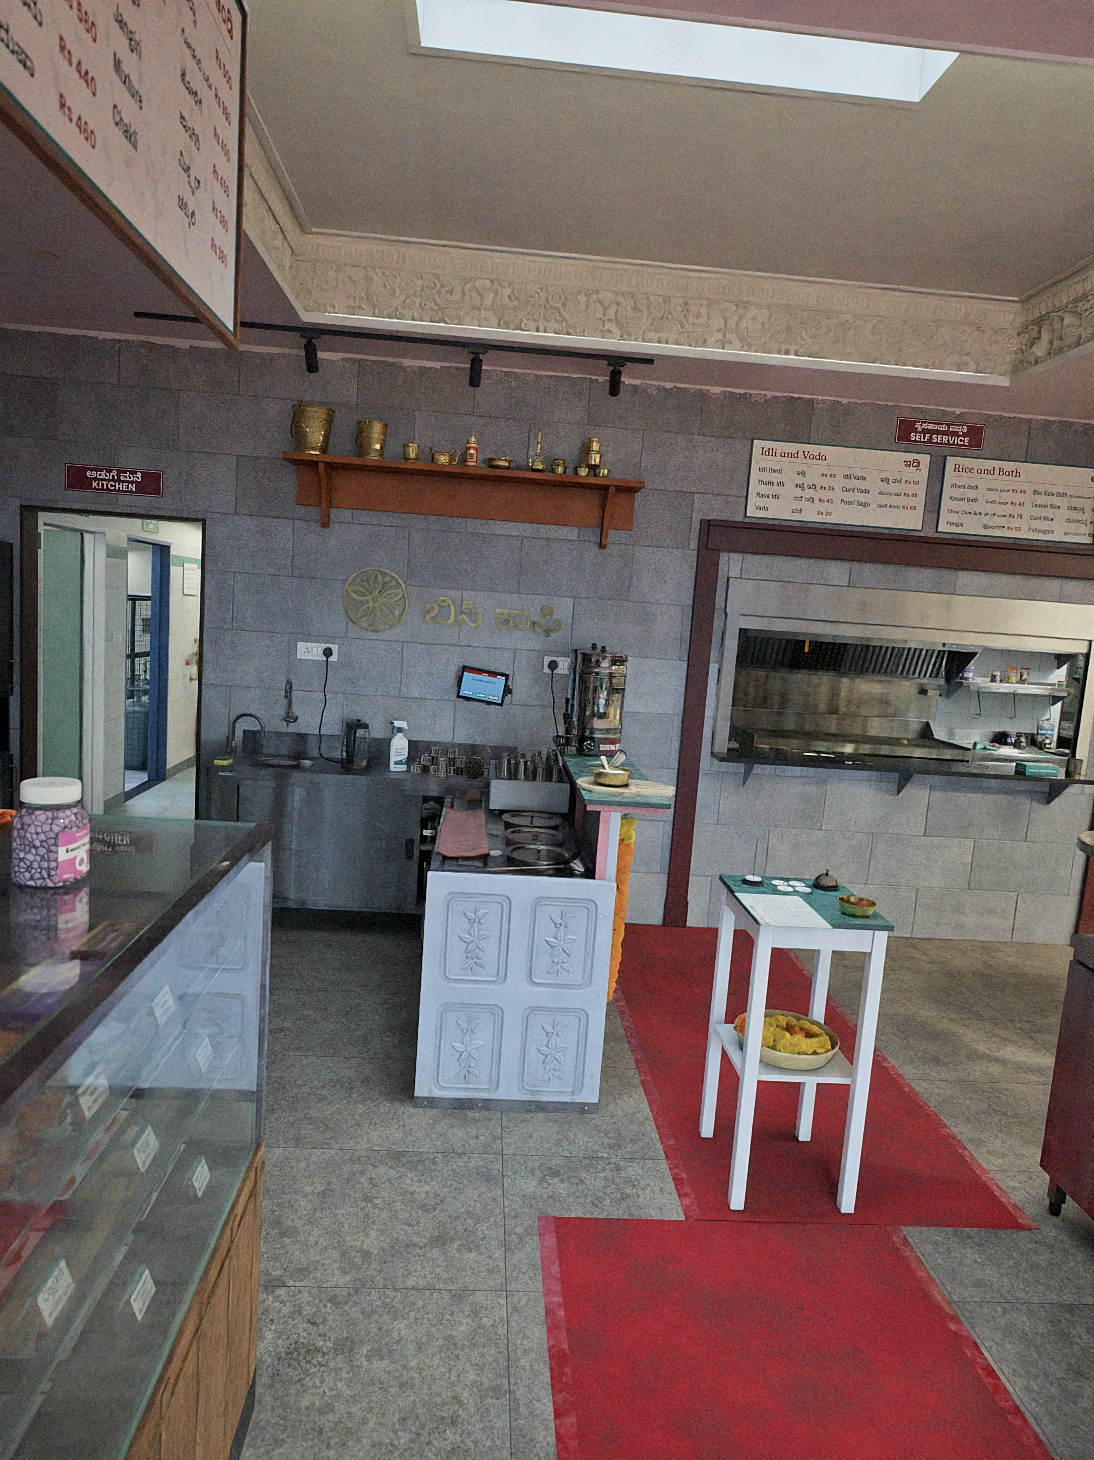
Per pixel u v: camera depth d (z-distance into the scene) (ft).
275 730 16.565
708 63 9.157
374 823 15.407
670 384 16.184
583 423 16.194
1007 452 16.700
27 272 12.753
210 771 15.053
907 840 17.539
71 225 10.927
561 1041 10.589
